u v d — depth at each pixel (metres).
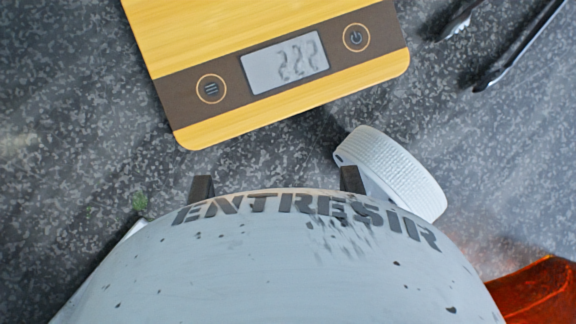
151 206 0.299
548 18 0.326
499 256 0.344
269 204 0.069
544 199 0.347
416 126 0.326
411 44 0.321
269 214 0.066
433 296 0.057
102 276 0.069
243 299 0.053
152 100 0.294
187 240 0.065
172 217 0.073
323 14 0.288
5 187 0.283
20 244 0.287
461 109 0.330
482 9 0.327
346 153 0.265
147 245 0.068
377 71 0.296
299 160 0.313
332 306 0.052
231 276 0.056
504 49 0.333
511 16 0.332
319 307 0.051
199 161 0.302
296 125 0.311
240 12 0.279
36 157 0.285
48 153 0.286
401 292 0.055
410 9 0.319
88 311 0.063
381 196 0.266
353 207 0.069
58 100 0.285
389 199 0.249
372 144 0.256
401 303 0.054
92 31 0.285
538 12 0.335
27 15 0.279
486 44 0.330
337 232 0.063
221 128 0.282
